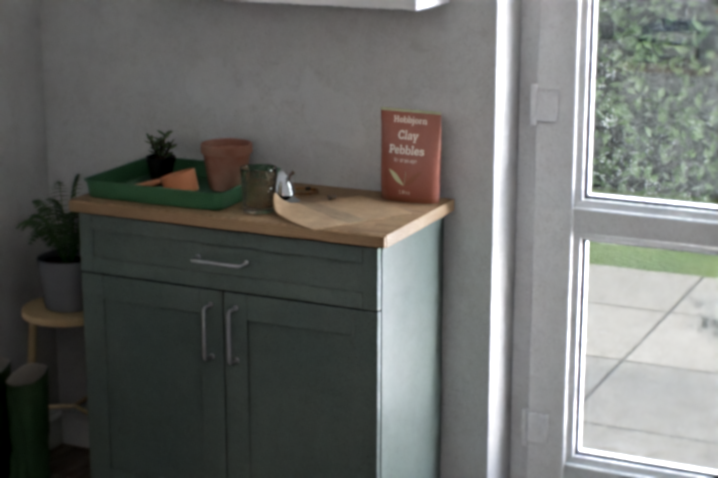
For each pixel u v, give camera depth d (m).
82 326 4.445
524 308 4.032
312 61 3.950
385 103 3.891
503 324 3.989
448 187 3.870
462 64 3.782
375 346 3.595
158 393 3.892
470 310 3.919
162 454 3.929
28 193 4.305
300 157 4.026
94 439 4.002
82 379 4.487
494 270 3.885
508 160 3.892
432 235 3.817
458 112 3.814
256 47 4.009
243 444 3.811
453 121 3.825
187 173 3.817
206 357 3.758
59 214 4.105
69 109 4.297
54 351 4.493
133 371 3.910
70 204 3.854
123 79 4.201
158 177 4.022
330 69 3.934
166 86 4.149
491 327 3.910
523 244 3.994
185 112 4.142
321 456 3.731
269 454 3.793
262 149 4.068
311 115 3.986
